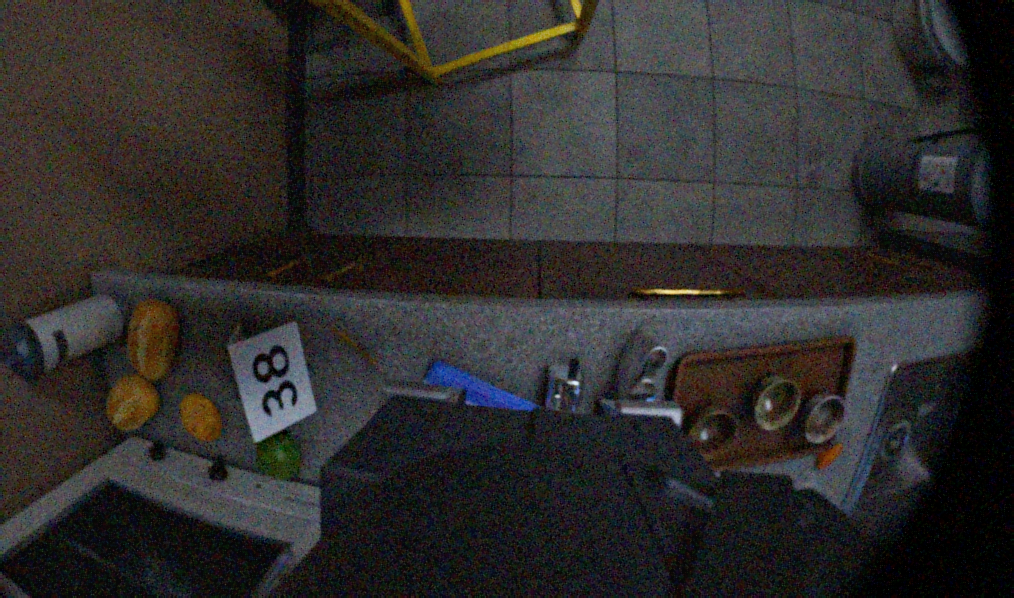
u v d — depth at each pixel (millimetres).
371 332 601
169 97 891
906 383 454
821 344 468
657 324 531
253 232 1250
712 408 498
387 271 929
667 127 1310
